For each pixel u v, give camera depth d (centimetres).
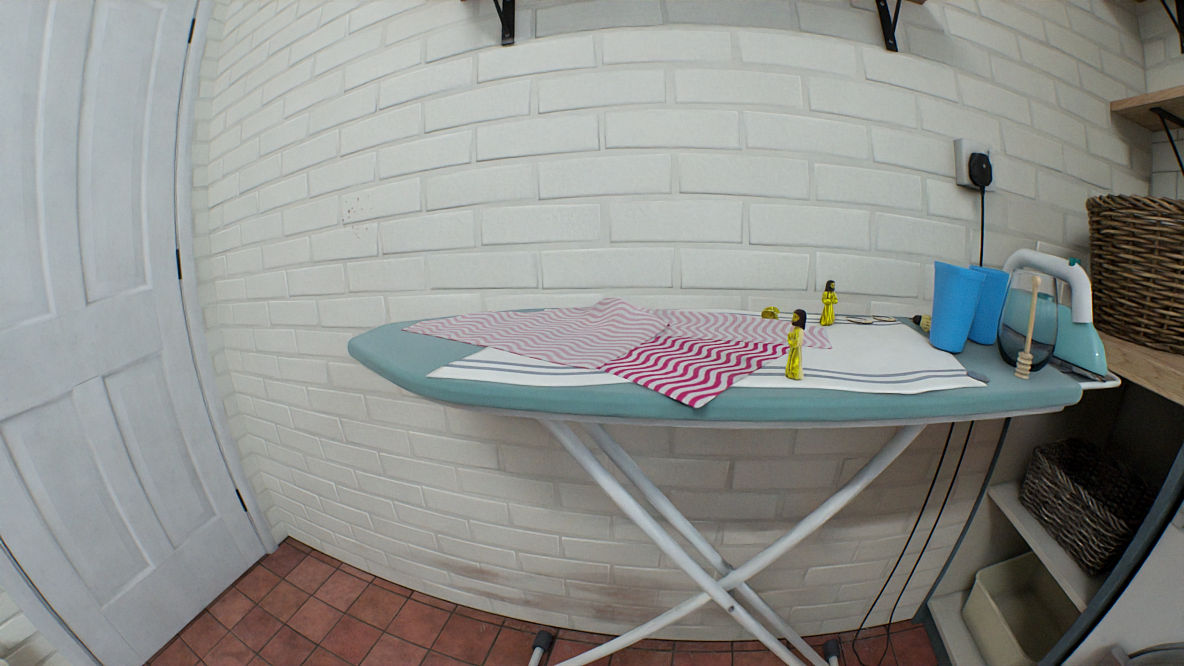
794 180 58.8
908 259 57.3
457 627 94.5
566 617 94.9
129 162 55.2
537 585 92.9
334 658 74.4
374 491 96.5
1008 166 45.9
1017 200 47.1
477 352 44.5
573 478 81.2
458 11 61.2
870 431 66.0
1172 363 15.7
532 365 40.2
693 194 63.3
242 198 83.2
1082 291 26.1
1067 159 39.5
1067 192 41.6
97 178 46.0
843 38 49.4
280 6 66.2
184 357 83.6
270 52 70.3
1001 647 39.8
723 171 61.0
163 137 64.5
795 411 30.3
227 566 87.4
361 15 64.0
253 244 86.1
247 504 102.2
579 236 68.7
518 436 81.2
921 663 59.4
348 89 69.4
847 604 77.3
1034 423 53.5
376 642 84.0
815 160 57.3
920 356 36.7
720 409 31.5
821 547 74.4
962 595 65.4
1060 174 41.4
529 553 90.2
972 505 63.8
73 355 44.3
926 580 71.2
